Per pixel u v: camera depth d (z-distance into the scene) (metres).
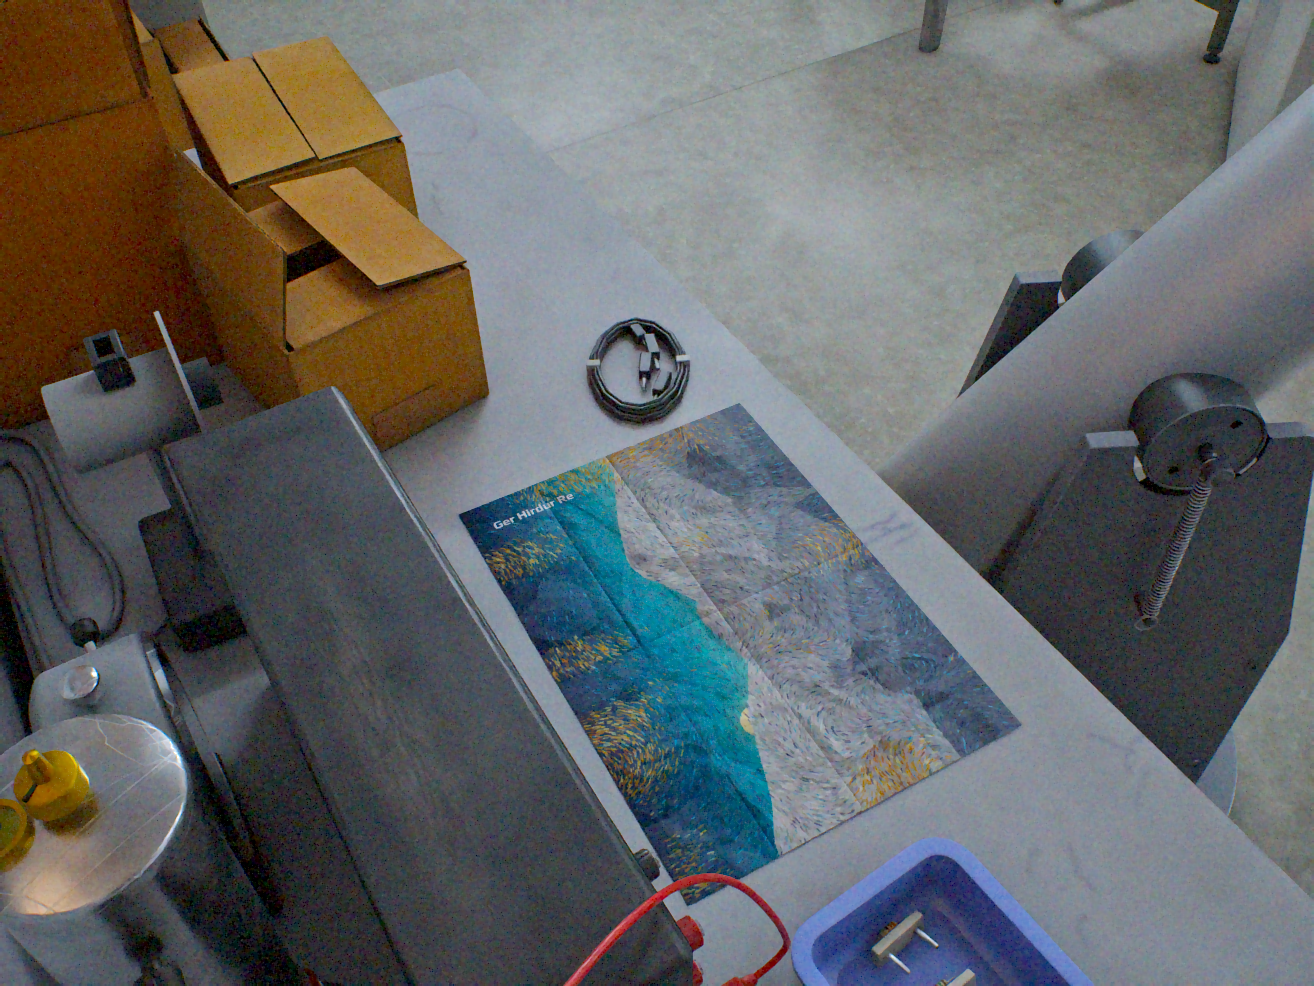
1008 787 0.636
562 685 0.684
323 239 0.793
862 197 2.288
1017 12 2.787
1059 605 1.097
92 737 0.343
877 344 1.997
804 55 2.665
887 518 0.766
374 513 0.527
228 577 0.505
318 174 0.831
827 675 0.685
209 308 0.824
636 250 0.964
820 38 2.717
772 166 2.365
